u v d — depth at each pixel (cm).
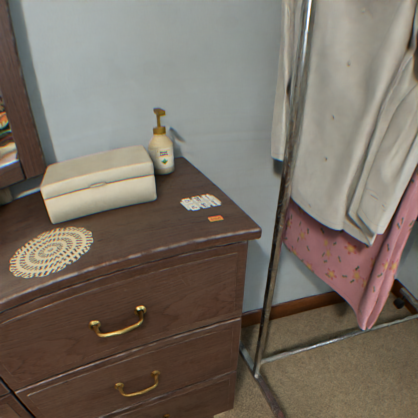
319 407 127.1
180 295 59.7
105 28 38.9
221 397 97.7
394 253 62.4
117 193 53.6
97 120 57.6
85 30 37.8
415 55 27.5
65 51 40.3
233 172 83.8
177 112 63.0
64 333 55.4
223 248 54.4
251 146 77.8
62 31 36.0
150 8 37.7
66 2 30.5
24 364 56.6
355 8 29.4
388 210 48.2
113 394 76.1
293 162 55.3
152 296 57.2
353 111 44.2
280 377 133.7
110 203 54.9
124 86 52.7
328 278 88.4
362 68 37.4
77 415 76.7
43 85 45.0
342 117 47.1
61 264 46.8
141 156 52.4
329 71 41.9
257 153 80.4
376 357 141.1
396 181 42.9
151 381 78.1
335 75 41.8
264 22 46.1
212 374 86.3
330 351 141.6
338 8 31.0
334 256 80.6
